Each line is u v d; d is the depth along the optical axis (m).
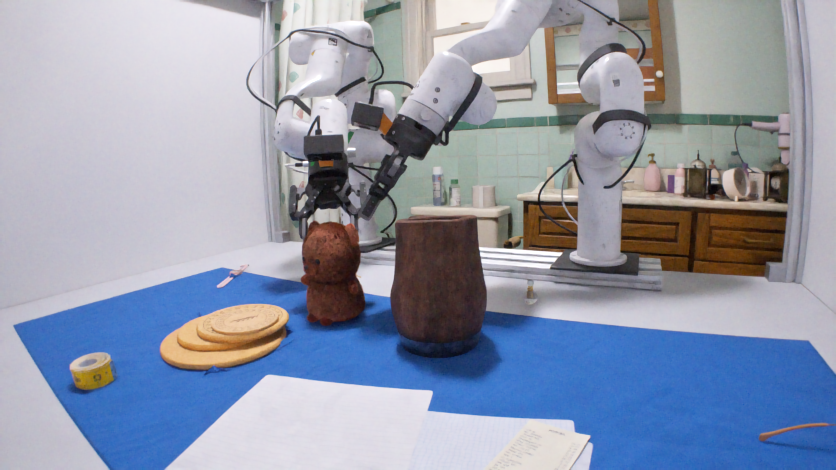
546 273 0.846
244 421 0.376
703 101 1.547
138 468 0.284
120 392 0.406
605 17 0.707
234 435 0.352
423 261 0.501
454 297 0.501
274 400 0.420
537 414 0.385
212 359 0.493
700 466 0.272
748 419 0.316
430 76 0.629
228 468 0.302
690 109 1.584
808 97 0.612
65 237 0.808
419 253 0.503
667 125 1.645
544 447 0.330
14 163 0.679
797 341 0.446
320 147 0.657
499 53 0.736
